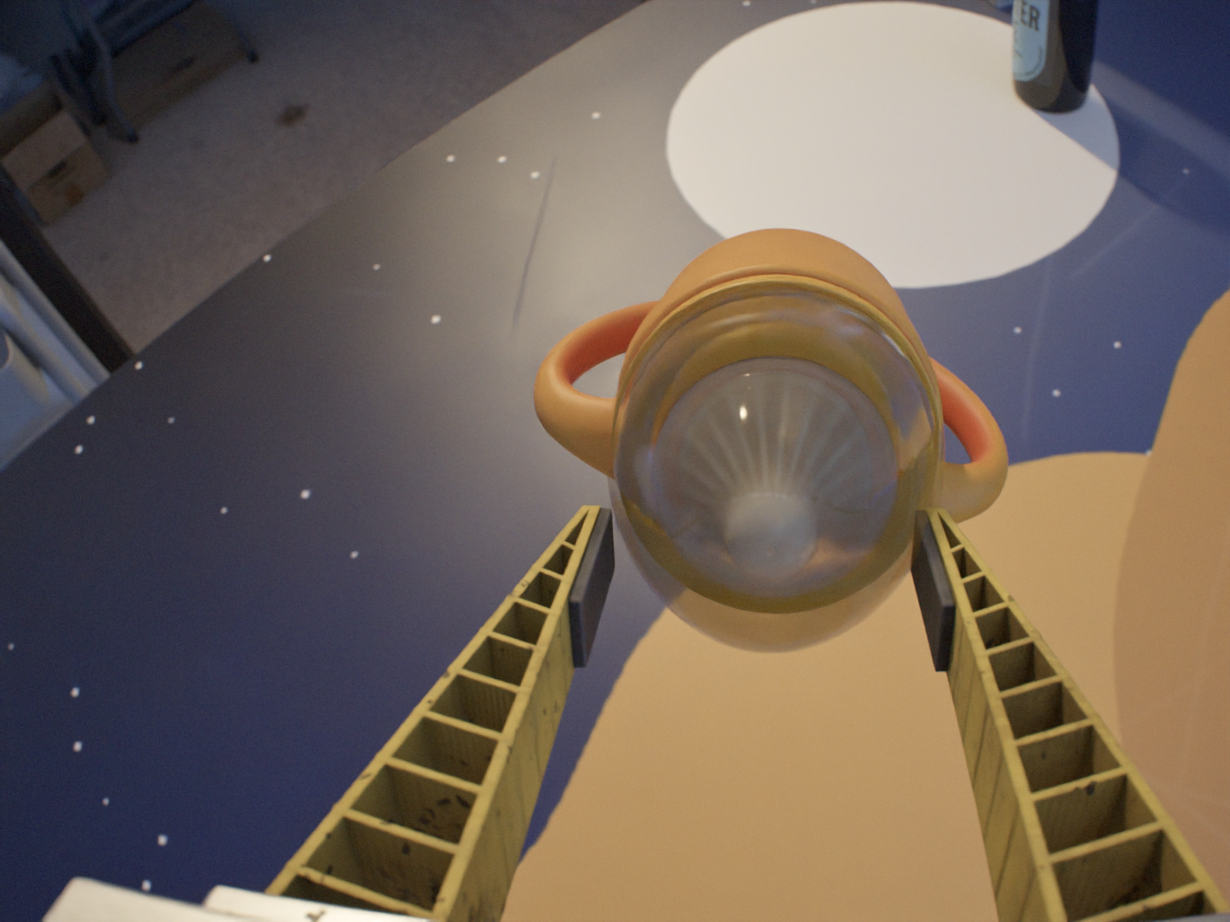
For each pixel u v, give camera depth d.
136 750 0.479
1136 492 0.452
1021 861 0.093
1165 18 0.650
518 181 0.660
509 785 0.111
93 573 0.550
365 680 0.479
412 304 0.614
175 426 0.601
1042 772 0.109
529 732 0.121
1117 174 0.567
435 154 0.696
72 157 2.395
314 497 0.547
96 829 0.456
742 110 0.658
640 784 0.426
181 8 3.022
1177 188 0.553
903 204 0.583
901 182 0.594
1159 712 0.393
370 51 2.542
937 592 0.144
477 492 0.527
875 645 0.440
